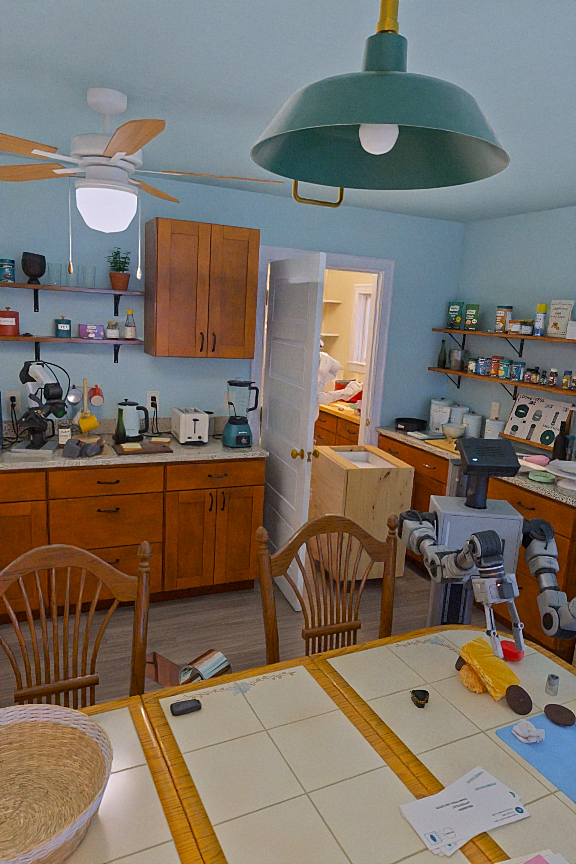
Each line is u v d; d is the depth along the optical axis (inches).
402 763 51.12
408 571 161.78
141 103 86.40
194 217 141.80
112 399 142.72
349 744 52.99
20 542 118.32
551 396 147.00
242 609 135.89
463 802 47.01
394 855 42.30
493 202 141.42
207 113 89.08
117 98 82.06
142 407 136.52
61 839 37.70
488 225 164.97
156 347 131.59
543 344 148.81
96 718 54.34
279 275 144.21
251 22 60.05
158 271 128.43
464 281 174.40
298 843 42.80
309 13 57.54
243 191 145.28
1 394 132.62
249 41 64.33
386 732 54.79
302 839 43.14
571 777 50.49
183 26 61.79
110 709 55.63
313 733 54.10
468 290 172.96
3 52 71.19
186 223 128.77
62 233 130.98
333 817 45.19
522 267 154.31
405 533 82.48
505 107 79.25
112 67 73.75
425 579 157.42
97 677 61.09
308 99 29.41
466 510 82.49
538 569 80.37
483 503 83.54
